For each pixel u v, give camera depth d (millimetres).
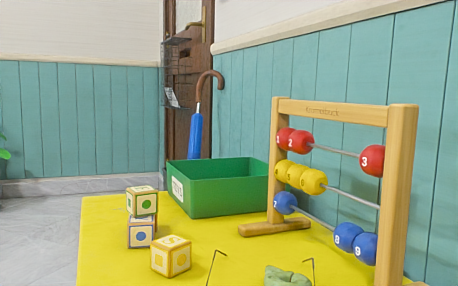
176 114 2332
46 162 2637
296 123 936
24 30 2484
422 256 591
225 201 815
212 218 808
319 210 852
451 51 535
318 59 840
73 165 2698
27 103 2545
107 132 2739
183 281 548
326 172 822
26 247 1833
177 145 2331
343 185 768
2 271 1602
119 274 565
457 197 532
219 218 809
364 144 706
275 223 734
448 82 540
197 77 1883
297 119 931
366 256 501
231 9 1362
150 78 2781
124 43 2694
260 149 1142
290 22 929
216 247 665
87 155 2718
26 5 2467
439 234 561
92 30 2615
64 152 2665
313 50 858
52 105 2596
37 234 1991
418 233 597
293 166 660
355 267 607
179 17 2342
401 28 618
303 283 506
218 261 612
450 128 539
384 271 479
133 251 642
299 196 933
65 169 2684
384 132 659
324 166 829
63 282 1522
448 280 550
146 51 2751
